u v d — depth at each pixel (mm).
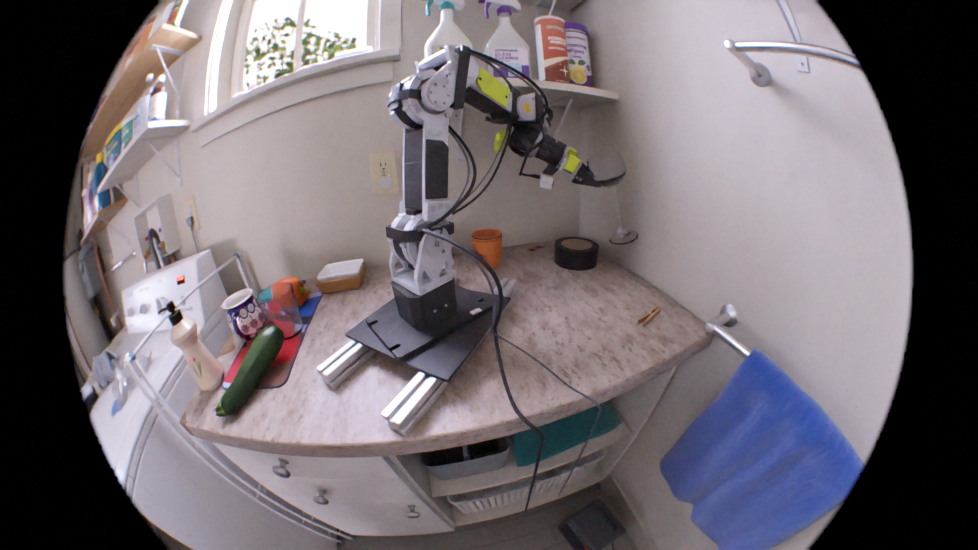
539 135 471
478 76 323
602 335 399
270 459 264
